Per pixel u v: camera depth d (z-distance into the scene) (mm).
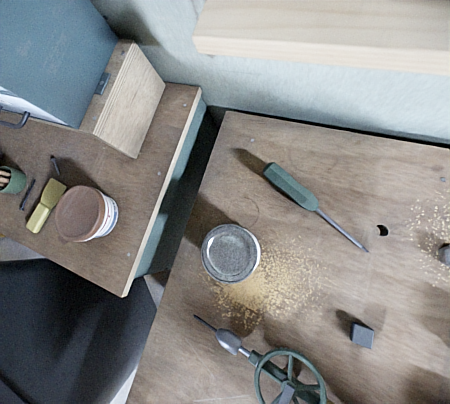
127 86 411
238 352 395
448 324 334
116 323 910
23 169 566
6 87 277
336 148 433
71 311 757
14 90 285
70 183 517
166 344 429
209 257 366
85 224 408
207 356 406
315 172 433
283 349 350
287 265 407
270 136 473
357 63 172
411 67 160
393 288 361
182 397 401
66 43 327
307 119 483
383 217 387
